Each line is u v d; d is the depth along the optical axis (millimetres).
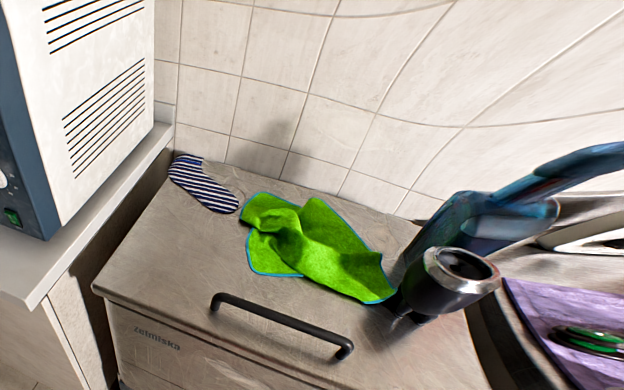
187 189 722
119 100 635
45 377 1111
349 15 565
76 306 722
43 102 452
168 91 829
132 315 584
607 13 541
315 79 662
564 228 635
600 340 513
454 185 687
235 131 832
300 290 567
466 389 463
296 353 497
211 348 546
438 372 475
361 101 651
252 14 621
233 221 668
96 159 634
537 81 574
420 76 586
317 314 539
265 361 501
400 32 560
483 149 633
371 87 623
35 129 460
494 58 562
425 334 515
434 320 531
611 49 557
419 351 496
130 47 597
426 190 717
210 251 619
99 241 713
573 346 518
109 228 737
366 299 545
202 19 667
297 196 718
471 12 540
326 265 583
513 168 645
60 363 867
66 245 612
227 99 781
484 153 636
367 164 743
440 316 536
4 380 1347
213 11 646
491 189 674
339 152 755
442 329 521
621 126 602
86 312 784
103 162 662
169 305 545
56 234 629
